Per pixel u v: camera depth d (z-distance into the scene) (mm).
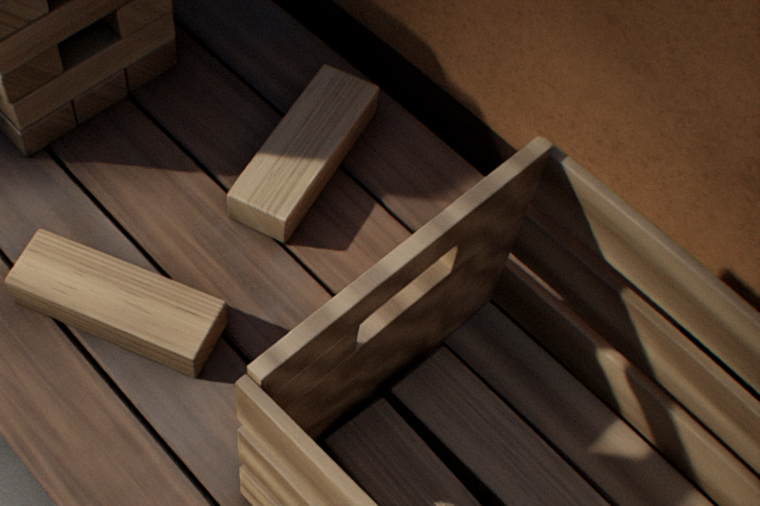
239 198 863
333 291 869
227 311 858
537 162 657
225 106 955
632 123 759
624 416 798
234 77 971
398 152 929
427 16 883
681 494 770
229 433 810
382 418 759
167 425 814
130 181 919
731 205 725
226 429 812
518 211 710
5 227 900
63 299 822
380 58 987
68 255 840
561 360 822
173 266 878
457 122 952
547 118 840
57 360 841
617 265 684
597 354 774
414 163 923
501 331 833
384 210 901
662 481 774
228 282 870
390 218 897
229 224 896
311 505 639
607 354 764
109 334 830
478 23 833
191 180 918
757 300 764
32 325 856
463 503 730
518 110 865
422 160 925
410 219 896
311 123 897
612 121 777
